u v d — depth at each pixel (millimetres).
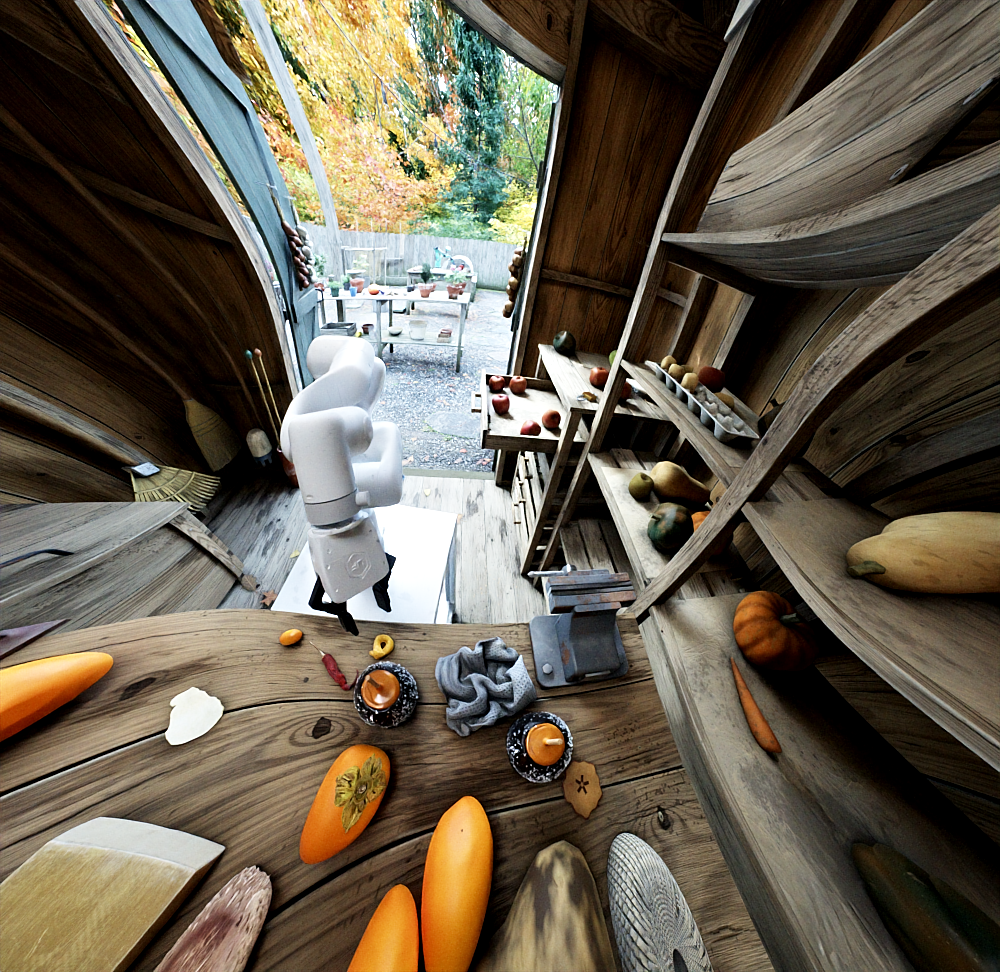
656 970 238
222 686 345
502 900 272
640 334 713
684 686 454
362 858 280
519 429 1160
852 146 300
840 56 639
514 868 283
